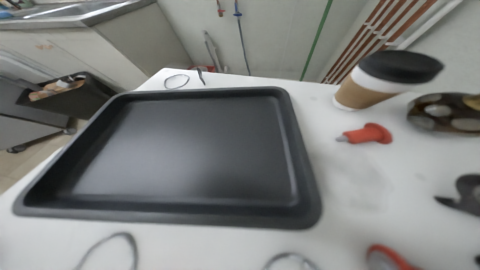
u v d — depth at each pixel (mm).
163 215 118
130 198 150
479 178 111
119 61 851
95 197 153
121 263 120
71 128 1171
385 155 163
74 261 123
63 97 887
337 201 137
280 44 1094
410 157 159
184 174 163
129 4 762
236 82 282
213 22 1012
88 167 179
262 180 152
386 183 144
